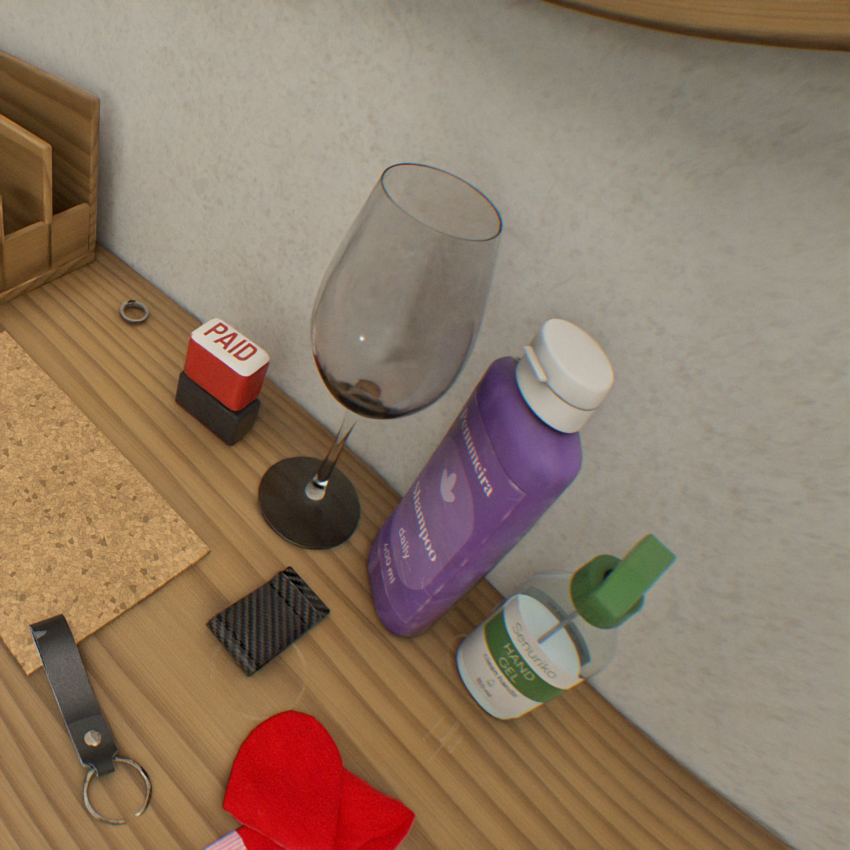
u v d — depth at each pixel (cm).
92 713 34.2
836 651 22.6
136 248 56.4
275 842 29.0
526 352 23.6
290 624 36.8
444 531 30.0
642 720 30.8
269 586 38.6
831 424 19.8
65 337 52.3
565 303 26.7
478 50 24.5
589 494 29.4
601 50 20.4
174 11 39.2
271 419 46.7
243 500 42.7
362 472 43.6
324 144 35.4
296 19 32.2
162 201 50.5
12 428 46.6
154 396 48.4
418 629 34.6
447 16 24.9
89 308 54.3
